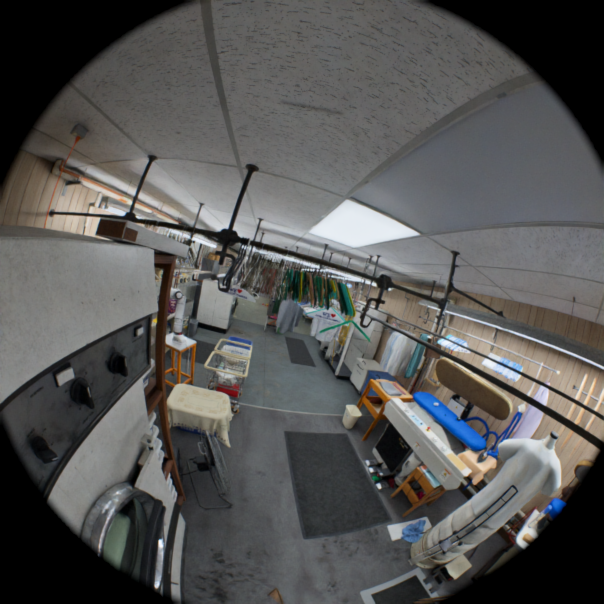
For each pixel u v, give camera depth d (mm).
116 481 196
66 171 433
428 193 678
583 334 530
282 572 452
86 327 177
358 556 638
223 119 478
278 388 3313
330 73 248
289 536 846
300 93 339
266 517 1008
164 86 235
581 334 558
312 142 585
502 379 1498
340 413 2988
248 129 544
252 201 1487
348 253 2826
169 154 729
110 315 241
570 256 324
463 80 121
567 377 631
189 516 750
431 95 216
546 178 186
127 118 326
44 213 437
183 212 2351
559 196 186
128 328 324
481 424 1536
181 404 1679
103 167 717
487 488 565
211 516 844
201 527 694
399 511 1143
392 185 738
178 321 2186
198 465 1076
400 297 4017
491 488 522
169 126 474
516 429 942
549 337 695
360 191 902
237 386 2389
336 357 5340
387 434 2024
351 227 1565
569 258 340
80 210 897
